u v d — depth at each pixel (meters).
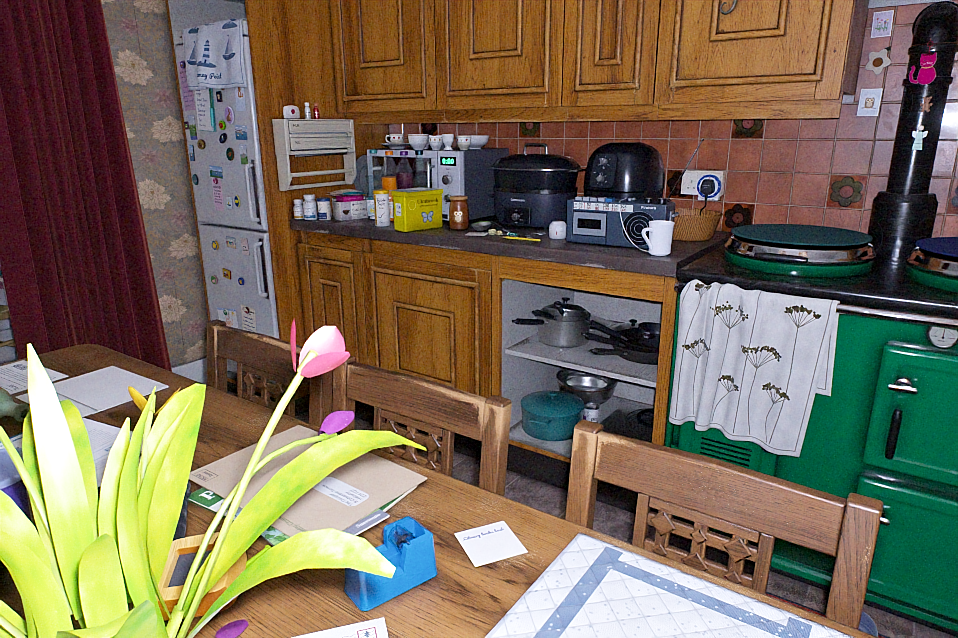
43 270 2.446
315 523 0.895
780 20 1.804
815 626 0.713
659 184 2.283
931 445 1.545
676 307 1.897
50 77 2.372
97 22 2.426
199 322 3.136
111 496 0.472
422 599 0.765
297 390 2.965
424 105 2.599
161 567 0.509
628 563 0.818
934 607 1.624
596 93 2.171
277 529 0.885
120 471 0.474
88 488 0.528
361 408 2.931
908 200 1.911
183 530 0.886
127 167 2.587
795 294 1.647
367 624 0.724
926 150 1.868
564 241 2.181
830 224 2.160
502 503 0.959
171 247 2.957
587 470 0.936
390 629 0.718
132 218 2.646
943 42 1.785
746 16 1.857
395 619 0.734
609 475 0.920
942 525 1.573
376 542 0.870
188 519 0.925
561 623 0.720
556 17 2.188
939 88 1.819
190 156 2.889
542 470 2.405
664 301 1.905
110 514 0.471
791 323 1.600
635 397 2.739
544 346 2.397
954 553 1.572
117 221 2.599
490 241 2.196
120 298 2.697
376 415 1.186
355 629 0.717
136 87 2.716
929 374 1.512
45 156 2.359
